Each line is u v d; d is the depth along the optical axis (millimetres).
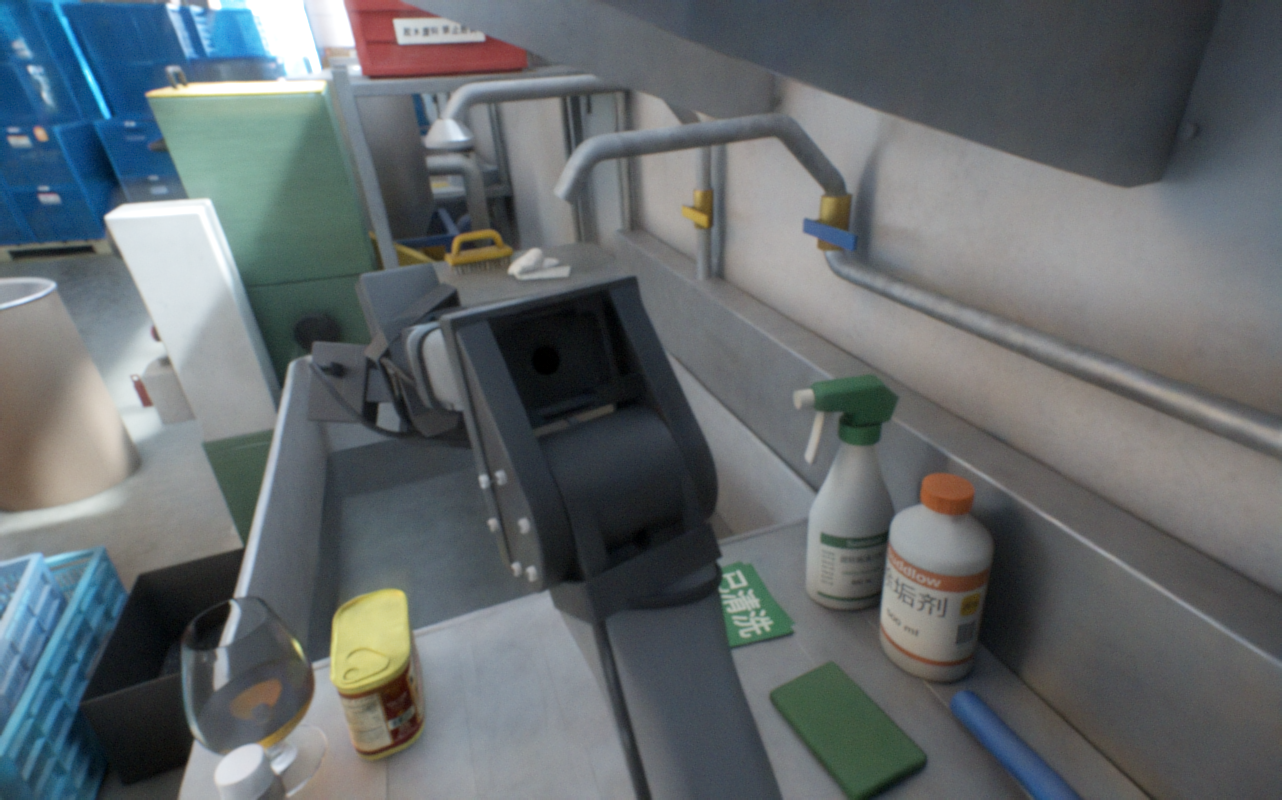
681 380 1221
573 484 277
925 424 685
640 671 279
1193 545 526
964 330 620
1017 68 418
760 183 970
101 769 1615
